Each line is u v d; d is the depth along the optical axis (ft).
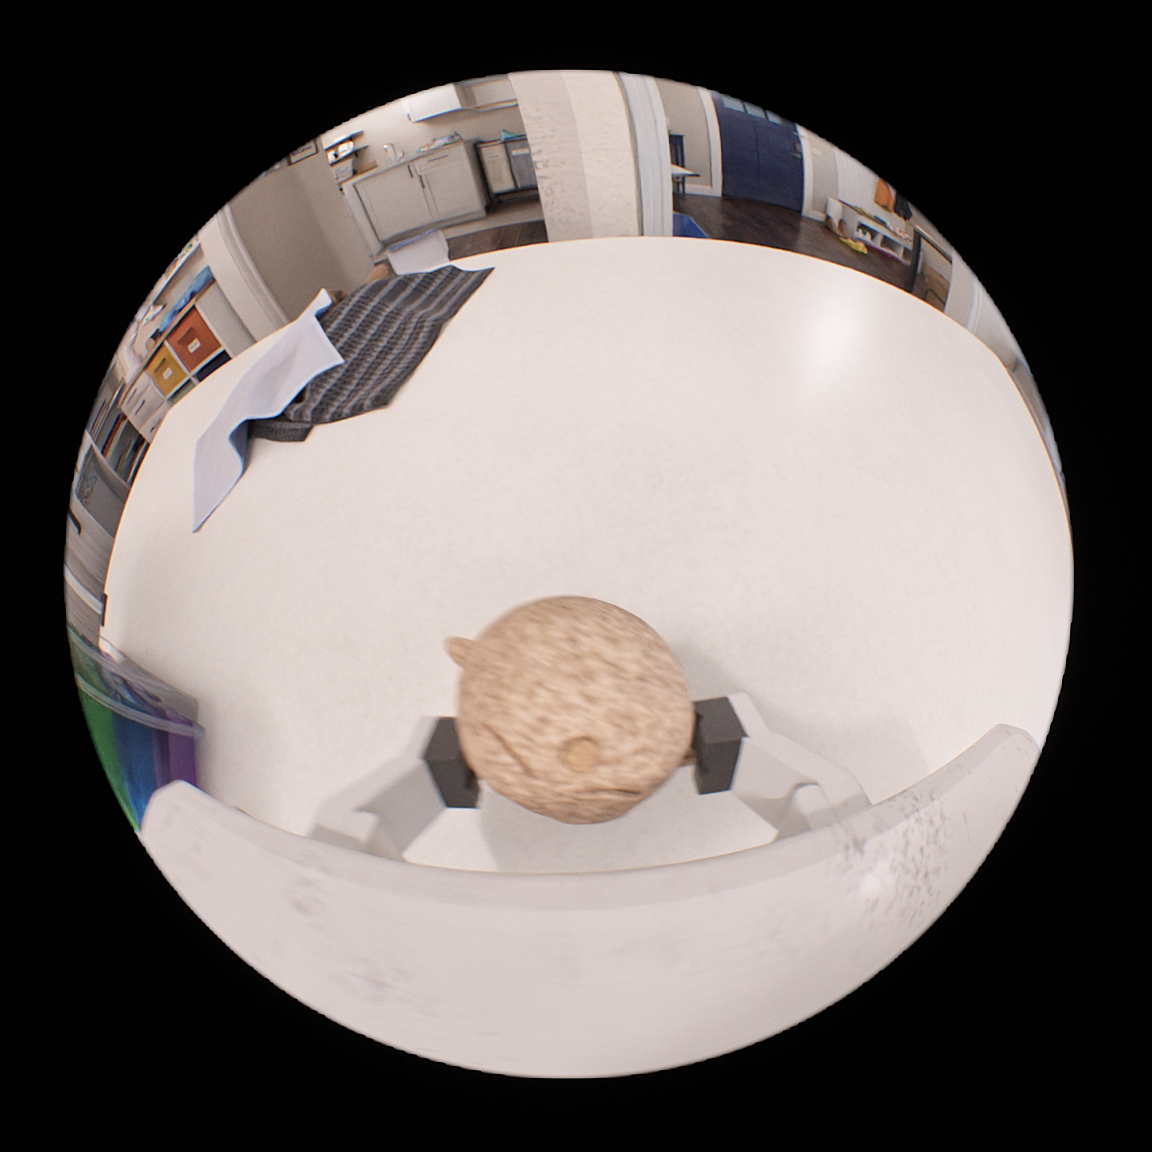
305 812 0.528
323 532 0.746
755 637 0.561
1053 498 0.477
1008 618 0.459
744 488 0.658
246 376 1.075
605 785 0.192
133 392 2.282
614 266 1.018
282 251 2.638
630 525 0.658
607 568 0.634
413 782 0.235
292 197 2.085
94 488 2.745
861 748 0.467
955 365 0.758
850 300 0.891
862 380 0.736
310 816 0.525
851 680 0.510
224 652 0.675
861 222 5.409
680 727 0.214
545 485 0.709
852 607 0.552
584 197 1.096
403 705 0.590
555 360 0.844
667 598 0.603
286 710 0.607
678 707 0.216
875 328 0.825
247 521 0.810
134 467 3.975
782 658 0.543
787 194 6.394
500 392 0.823
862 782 0.445
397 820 0.221
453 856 0.489
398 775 0.226
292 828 0.515
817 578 0.580
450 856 0.489
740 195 7.113
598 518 0.670
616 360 0.820
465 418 0.805
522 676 0.204
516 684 0.203
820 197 5.854
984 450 0.620
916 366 0.752
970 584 0.516
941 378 0.731
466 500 0.720
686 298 0.906
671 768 0.213
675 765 0.215
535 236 6.299
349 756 0.565
